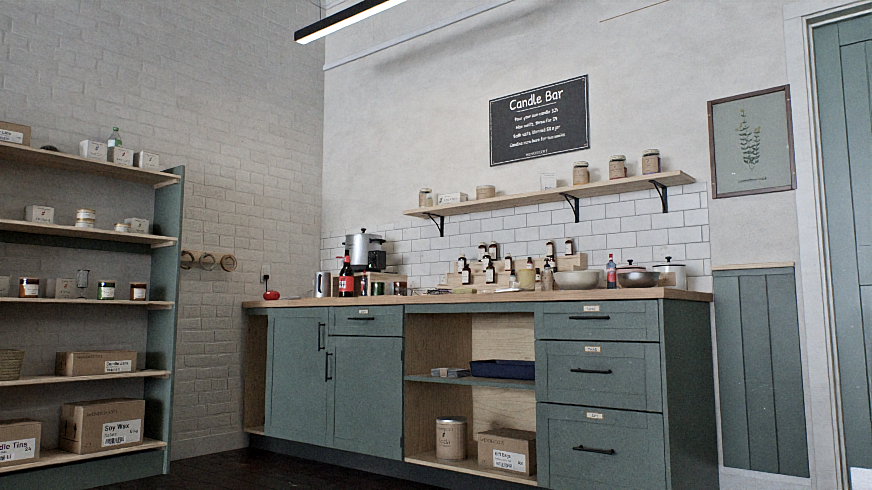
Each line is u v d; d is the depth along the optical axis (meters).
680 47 2.976
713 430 2.662
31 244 3.027
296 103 4.400
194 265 3.699
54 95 3.174
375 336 3.394
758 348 2.634
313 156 4.487
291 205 4.295
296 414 3.534
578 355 2.487
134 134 3.481
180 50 3.738
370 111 4.283
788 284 2.587
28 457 2.733
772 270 2.624
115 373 3.060
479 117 3.689
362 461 3.266
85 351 3.053
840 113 2.624
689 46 2.949
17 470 2.917
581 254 3.108
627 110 3.113
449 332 3.378
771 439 2.572
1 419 2.891
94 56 3.343
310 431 3.446
